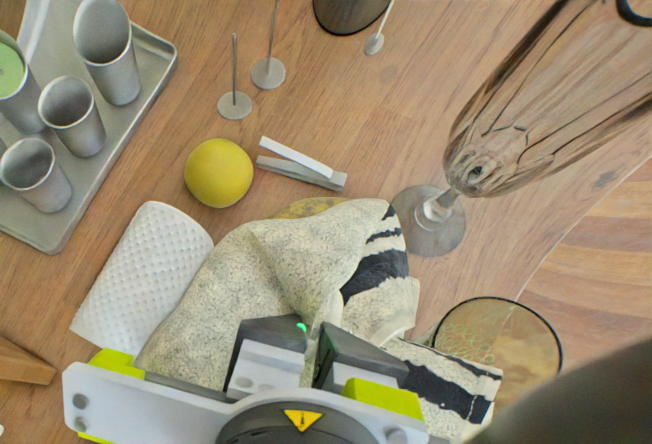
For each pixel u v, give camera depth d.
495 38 0.342
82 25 0.331
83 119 0.322
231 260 0.209
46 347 0.370
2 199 0.384
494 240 0.329
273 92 0.361
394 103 0.347
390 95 0.348
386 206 0.223
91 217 0.373
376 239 0.224
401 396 0.121
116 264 0.297
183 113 0.370
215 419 0.125
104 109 0.378
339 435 0.102
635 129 0.326
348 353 0.141
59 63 0.387
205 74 0.370
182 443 0.135
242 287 0.208
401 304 0.207
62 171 0.347
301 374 0.211
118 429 0.139
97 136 0.353
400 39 0.350
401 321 0.199
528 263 0.325
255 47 0.366
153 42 0.370
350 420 0.110
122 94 0.359
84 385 0.132
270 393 0.117
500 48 0.341
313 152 0.353
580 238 1.157
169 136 0.370
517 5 0.342
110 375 0.130
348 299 0.209
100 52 0.354
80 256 0.372
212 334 0.205
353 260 0.185
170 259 0.293
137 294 0.290
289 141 0.356
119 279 0.292
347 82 0.353
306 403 0.112
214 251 0.216
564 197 0.326
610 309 1.136
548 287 1.154
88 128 0.336
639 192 1.155
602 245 1.151
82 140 0.346
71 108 0.354
